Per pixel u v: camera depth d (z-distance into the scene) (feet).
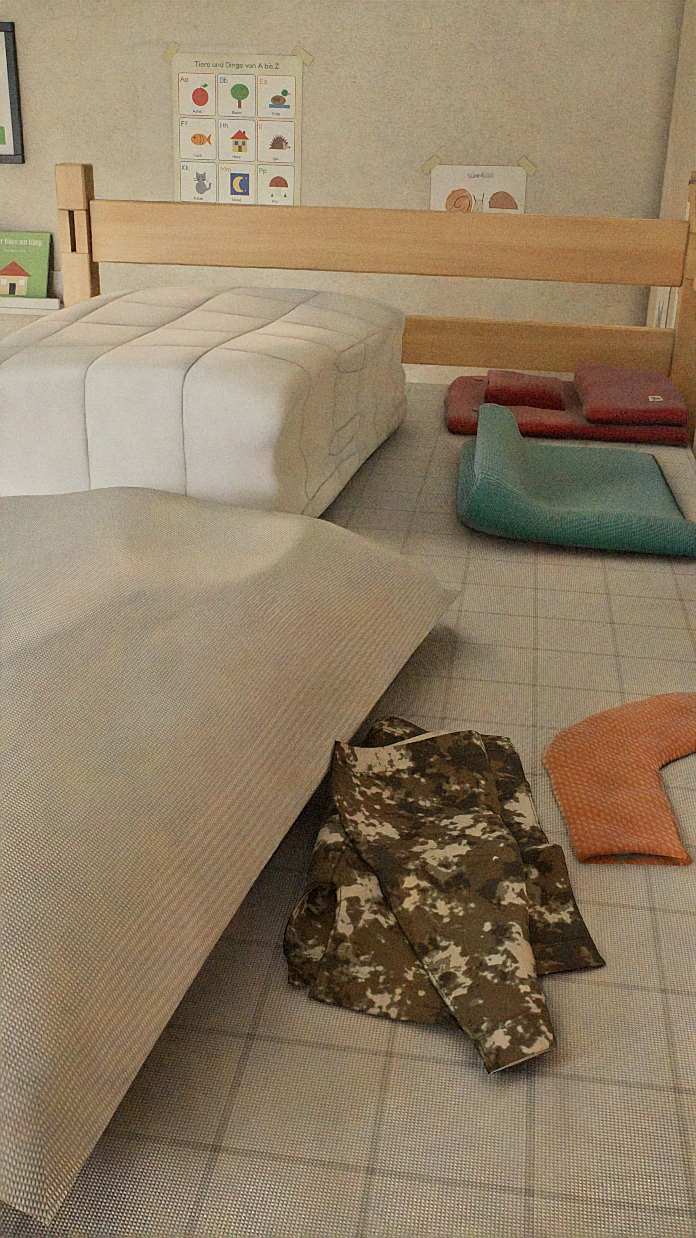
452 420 4.625
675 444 4.573
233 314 3.879
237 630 1.995
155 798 1.636
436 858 1.906
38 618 1.877
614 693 2.606
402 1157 1.435
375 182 8.446
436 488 3.985
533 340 5.532
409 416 4.909
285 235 5.508
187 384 3.136
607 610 3.041
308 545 2.435
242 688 1.898
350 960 1.739
